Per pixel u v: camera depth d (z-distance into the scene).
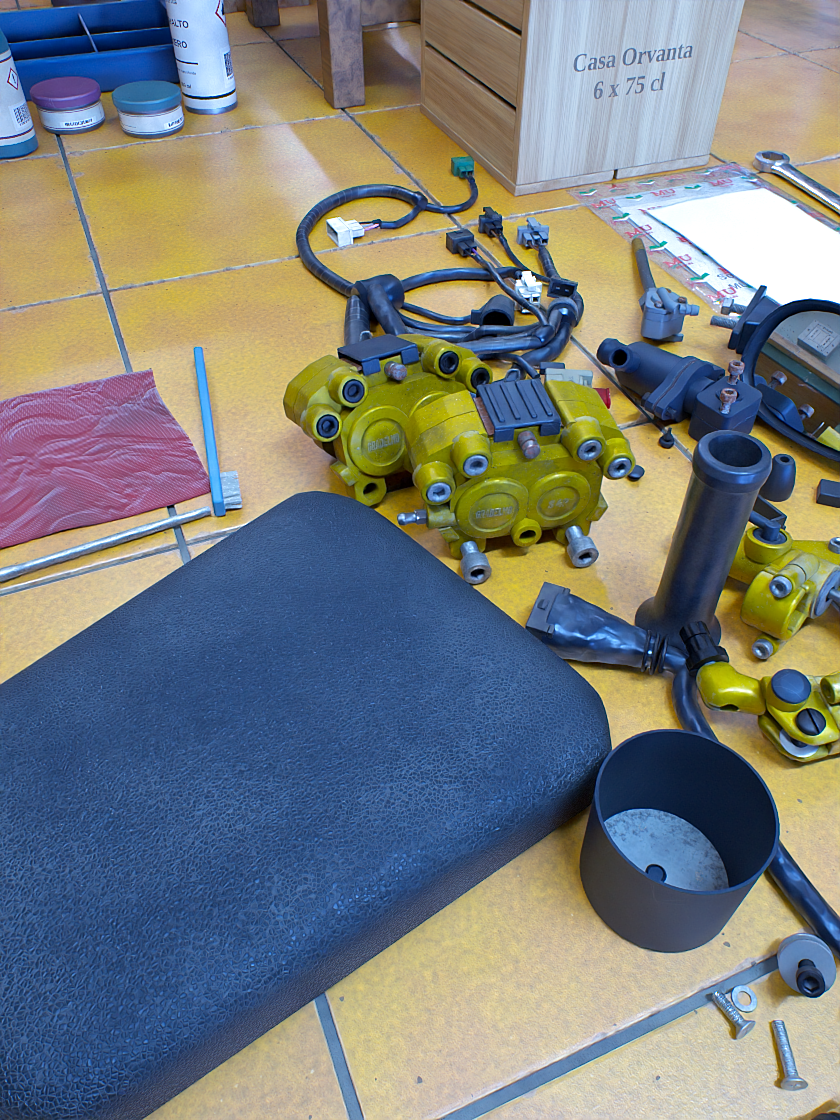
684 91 0.869
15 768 0.357
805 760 0.402
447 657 0.398
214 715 0.375
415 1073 0.322
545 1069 0.326
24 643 0.466
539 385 0.486
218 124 1.021
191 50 0.994
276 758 0.360
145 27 1.260
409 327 0.679
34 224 0.830
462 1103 0.315
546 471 0.475
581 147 0.868
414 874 0.331
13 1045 0.285
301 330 0.694
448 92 0.964
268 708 0.377
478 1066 0.324
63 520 0.532
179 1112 0.313
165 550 0.521
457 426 0.467
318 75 1.152
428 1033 0.332
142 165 0.933
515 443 0.472
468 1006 0.338
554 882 0.374
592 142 0.869
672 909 0.321
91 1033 0.288
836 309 0.562
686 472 0.570
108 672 0.391
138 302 0.725
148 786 0.351
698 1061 0.325
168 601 0.423
